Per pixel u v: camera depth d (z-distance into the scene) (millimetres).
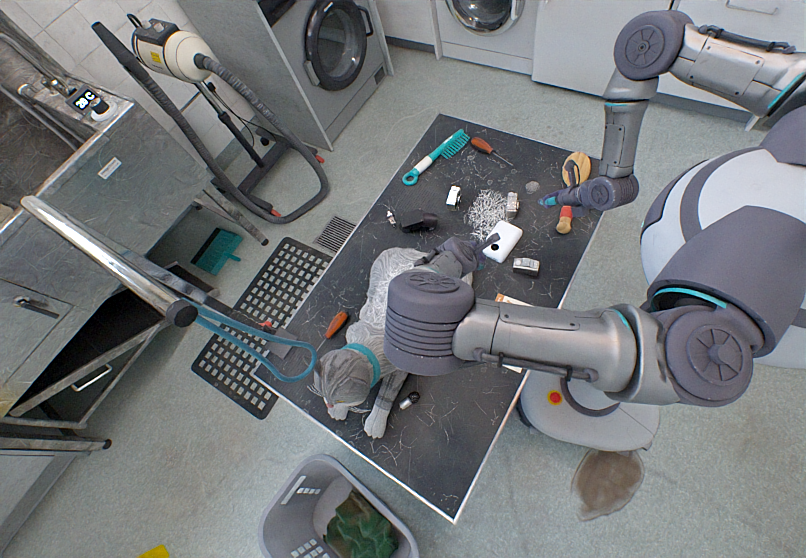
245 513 1497
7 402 1282
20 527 1642
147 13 1715
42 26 1447
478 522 1341
